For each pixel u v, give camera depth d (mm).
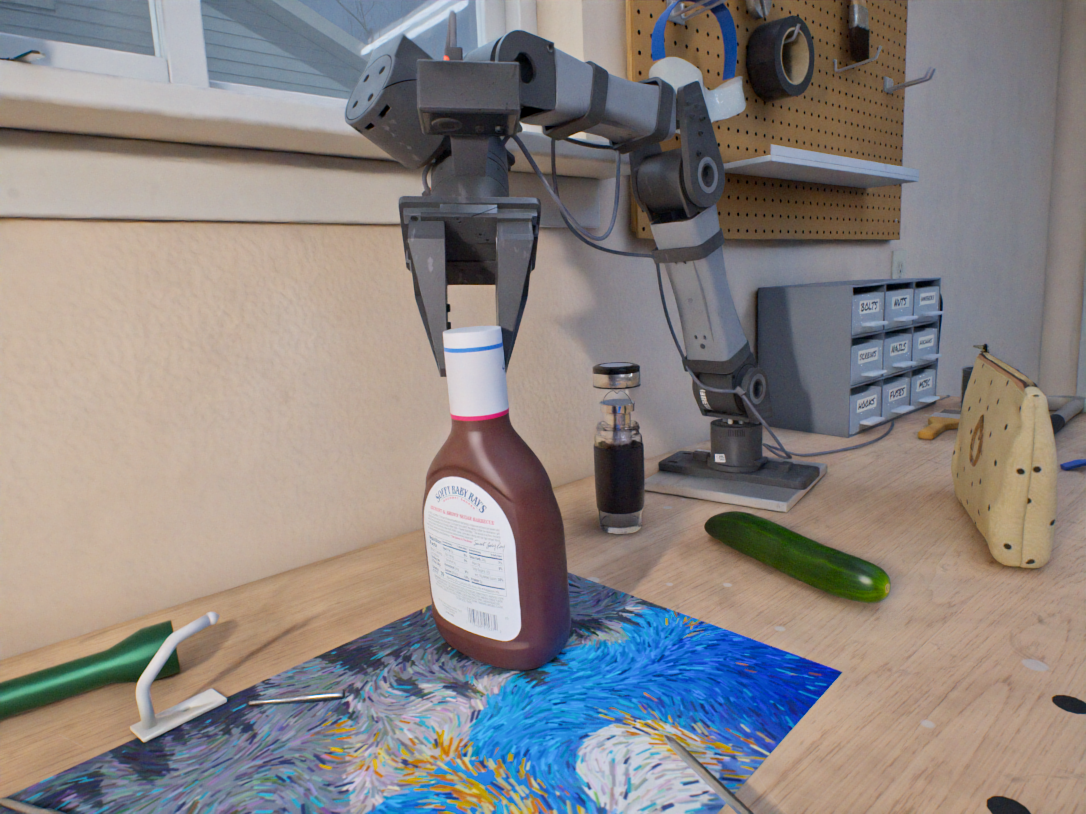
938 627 503
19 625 531
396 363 727
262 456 643
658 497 827
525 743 398
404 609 571
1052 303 2314
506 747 395
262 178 610
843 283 1148
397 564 665
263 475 645
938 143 1623
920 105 1538
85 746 415
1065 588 553
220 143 577
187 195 572
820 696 428
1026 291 2186
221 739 414
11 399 516
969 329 1871
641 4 890
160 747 410
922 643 483
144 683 418
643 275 974
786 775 363
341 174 657
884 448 998
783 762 373
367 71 503
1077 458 904
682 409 1060
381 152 648
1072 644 473
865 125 1324
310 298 660
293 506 666
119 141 537
